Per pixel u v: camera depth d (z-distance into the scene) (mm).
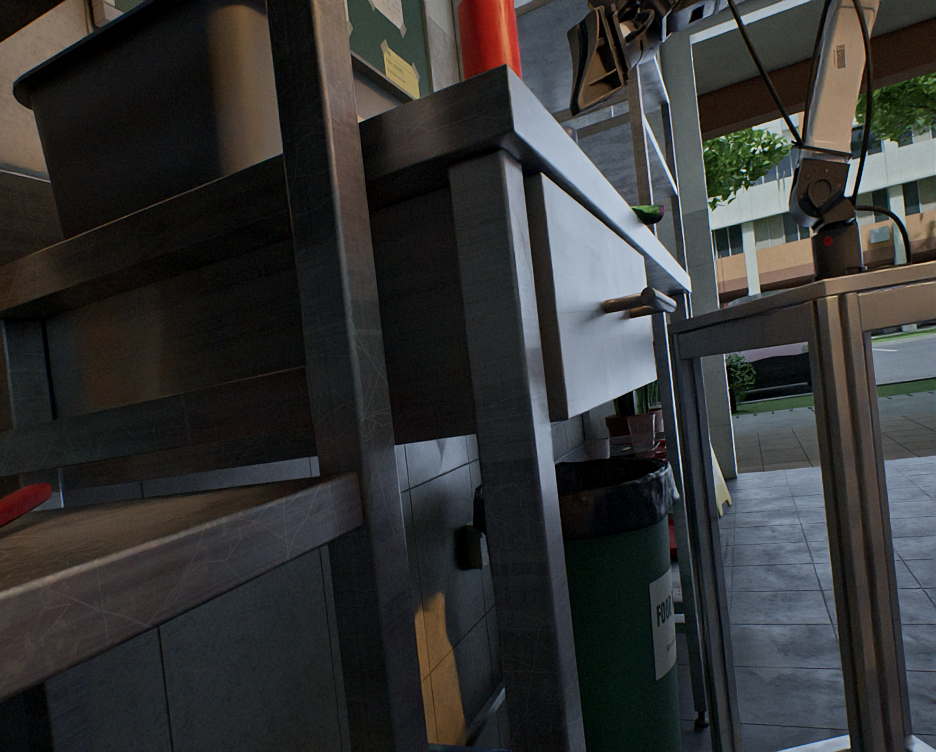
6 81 624
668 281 1156
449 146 352
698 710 1553
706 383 4370
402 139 363
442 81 1615
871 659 713
